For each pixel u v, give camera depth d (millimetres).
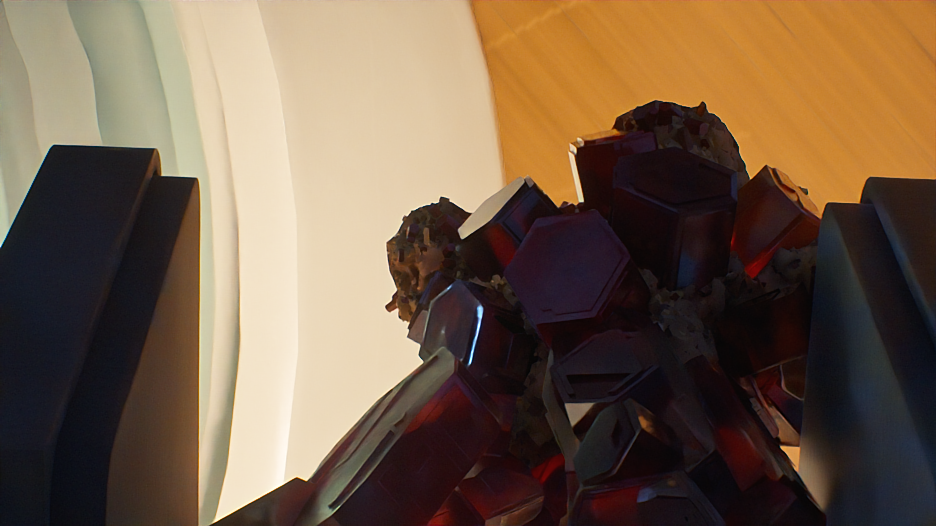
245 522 135
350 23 267
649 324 139
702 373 140
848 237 127
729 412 135
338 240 255
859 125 328
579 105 337
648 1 334
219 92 259
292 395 248
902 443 109
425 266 155
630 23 335
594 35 336
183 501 132
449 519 139
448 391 139
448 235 156
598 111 337
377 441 138
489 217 149
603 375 134
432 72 289
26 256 117
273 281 247
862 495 118
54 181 127
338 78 259
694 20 333
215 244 261
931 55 325
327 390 254
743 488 129
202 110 260
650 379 133
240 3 246
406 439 136
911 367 112
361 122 264
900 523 108
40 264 116
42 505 98
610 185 149
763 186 149
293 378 247
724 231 145
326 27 260
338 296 255
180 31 260
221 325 261
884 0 326
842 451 125
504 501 140
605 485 126
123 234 120
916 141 326
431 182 284
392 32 279
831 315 130
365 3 273
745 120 332
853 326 123
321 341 251
